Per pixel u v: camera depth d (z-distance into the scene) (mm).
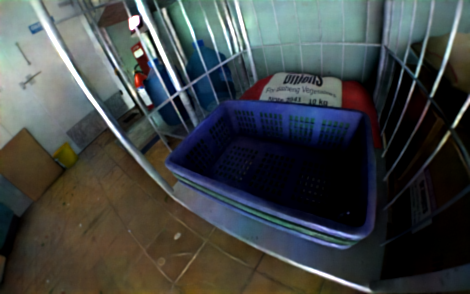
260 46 667
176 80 508
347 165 299
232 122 507
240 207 255
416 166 229
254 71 781
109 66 1735
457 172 110
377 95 499
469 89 114
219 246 484
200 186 303
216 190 255
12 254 604
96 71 1564
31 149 1078
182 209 639
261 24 636
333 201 277
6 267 504
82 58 1376
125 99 2053
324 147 373
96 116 1705
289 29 588
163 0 603
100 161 1218
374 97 506
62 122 1363
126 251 535
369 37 418
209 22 757
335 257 242
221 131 475
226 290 369
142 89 1358
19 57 810
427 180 180
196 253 482
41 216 887
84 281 439
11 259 564
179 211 635
